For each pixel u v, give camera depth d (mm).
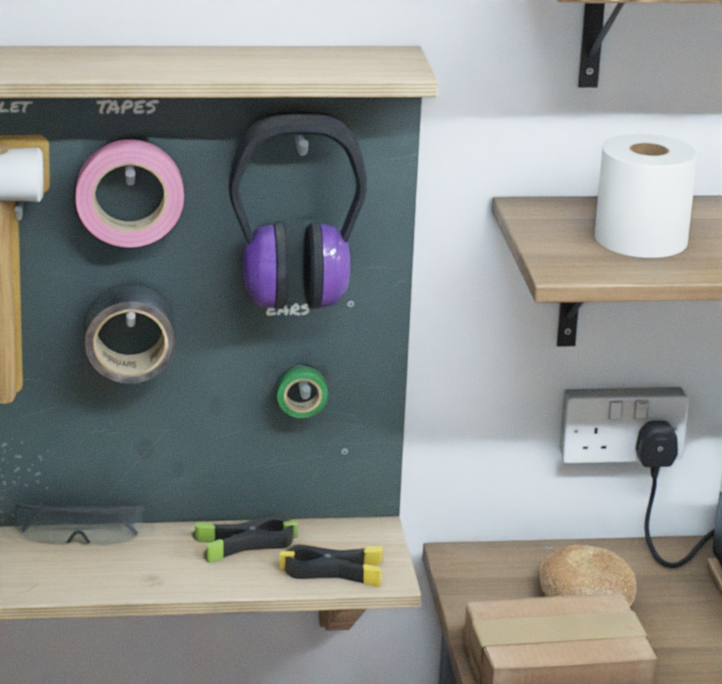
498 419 2490
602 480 2538
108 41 2262
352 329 2391
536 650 2214
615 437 2483
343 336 2393
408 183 2330
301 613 2564
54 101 2249
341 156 2309
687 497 2560
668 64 2342
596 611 2289
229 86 2164
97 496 2437
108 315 2286
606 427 2476
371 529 2463
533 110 2345
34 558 2377
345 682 2609
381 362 2411
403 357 2411
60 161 2276
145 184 2296
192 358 2383
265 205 2321
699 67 2347
